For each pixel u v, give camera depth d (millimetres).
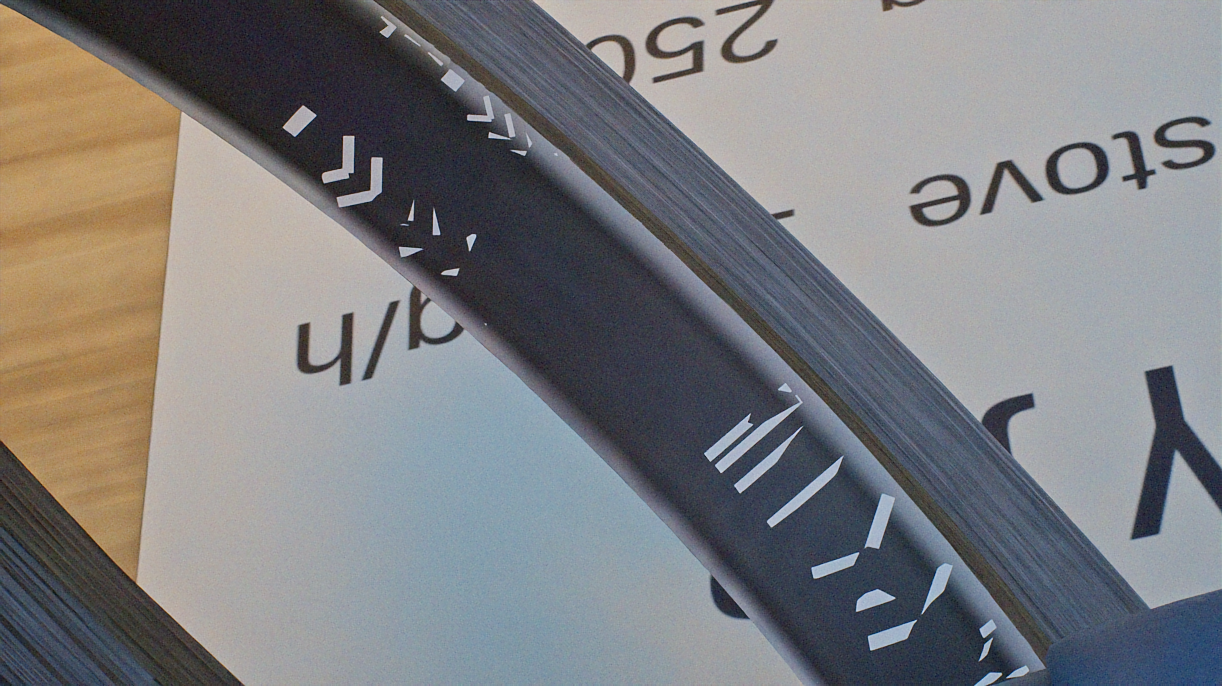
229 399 276
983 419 250
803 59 286
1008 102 275
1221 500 238
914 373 181
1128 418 246
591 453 259
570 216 162
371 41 159
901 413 170
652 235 162
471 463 262
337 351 276
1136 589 235
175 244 292
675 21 294
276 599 258
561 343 164
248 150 161
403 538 258
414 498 261
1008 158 270
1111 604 171
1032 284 259
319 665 251
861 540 159
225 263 288
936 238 266
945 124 275
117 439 278
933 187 270
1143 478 242
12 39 324
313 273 284
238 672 253
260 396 275
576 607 248
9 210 304
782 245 182
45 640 82
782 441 161
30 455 280
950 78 279
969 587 155
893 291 263
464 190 162
